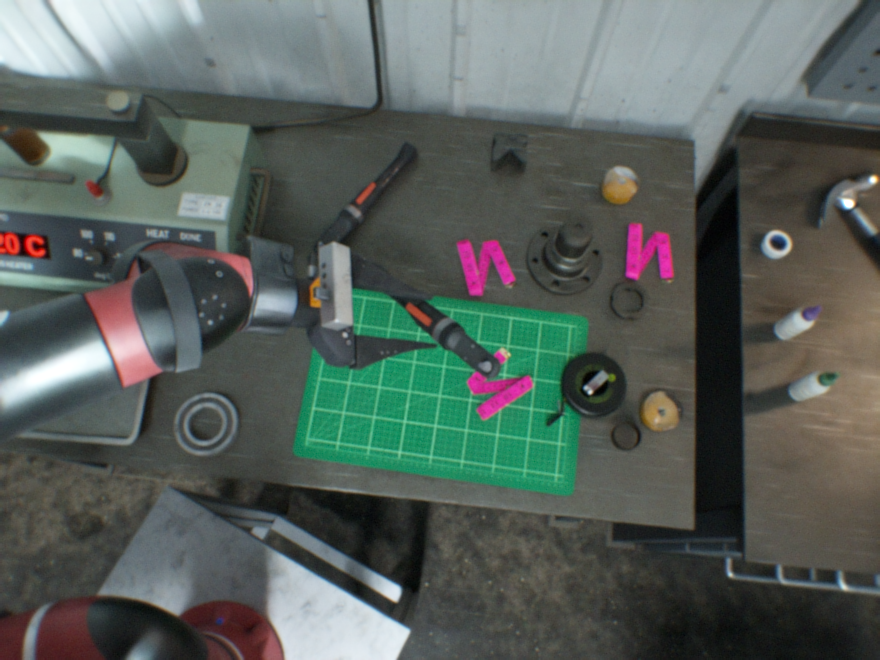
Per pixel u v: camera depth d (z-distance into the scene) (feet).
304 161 4.019
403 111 4.119
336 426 3.569
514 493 3.485
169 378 3.646
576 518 5.507
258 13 3.681
